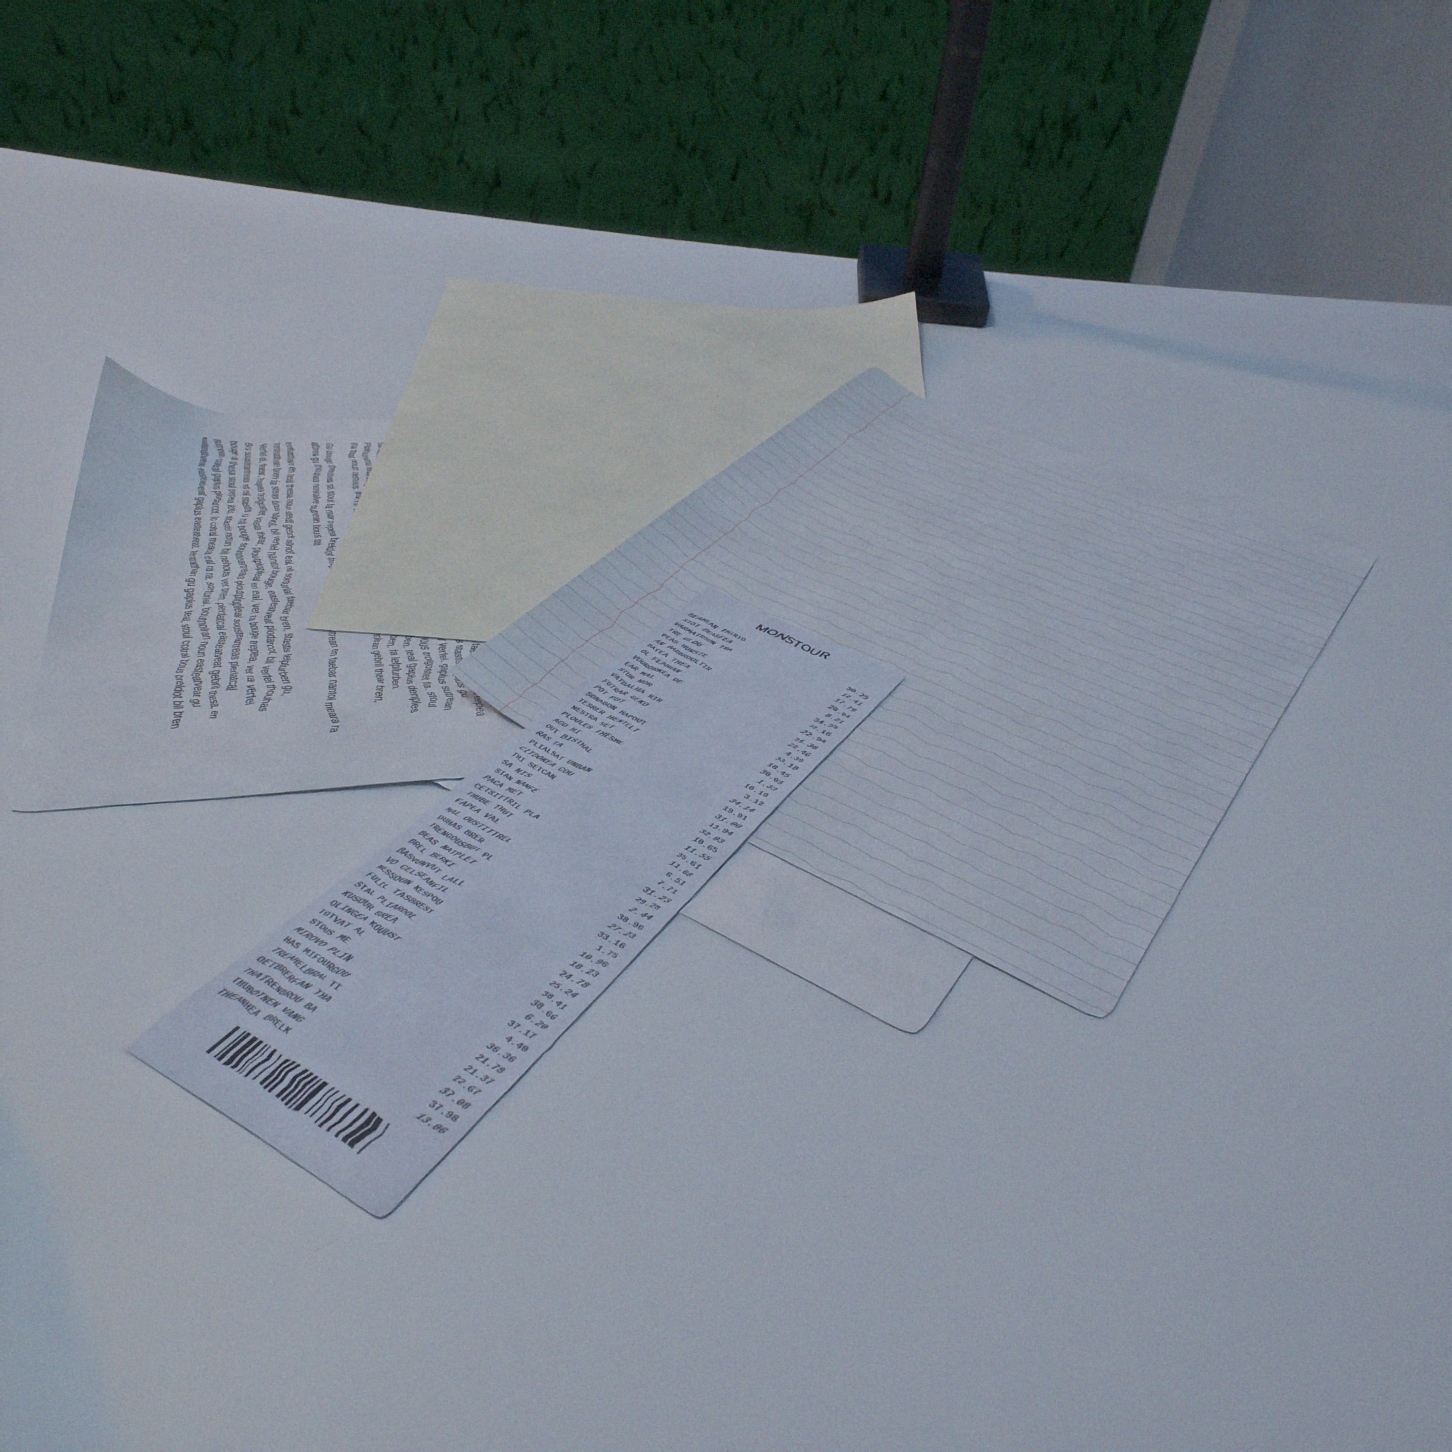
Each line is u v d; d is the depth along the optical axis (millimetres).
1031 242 3558
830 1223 328
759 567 525
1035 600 526
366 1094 343
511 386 617
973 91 663
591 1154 336
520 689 456
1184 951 402
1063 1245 330
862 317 690
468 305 672
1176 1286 326
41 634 463
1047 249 3494
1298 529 580
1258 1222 340
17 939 371
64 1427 286
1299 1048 380
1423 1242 341
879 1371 305
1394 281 1145
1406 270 1128
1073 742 465
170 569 495
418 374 617
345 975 369
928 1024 374
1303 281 1331
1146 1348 314
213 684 451
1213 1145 354
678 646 483
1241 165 1553
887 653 492
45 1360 295
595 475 566
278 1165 328
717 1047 362
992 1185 340
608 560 504
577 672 467
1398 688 505
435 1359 299
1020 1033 374
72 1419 287
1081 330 711
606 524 540
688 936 389
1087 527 568
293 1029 355
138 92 3762
